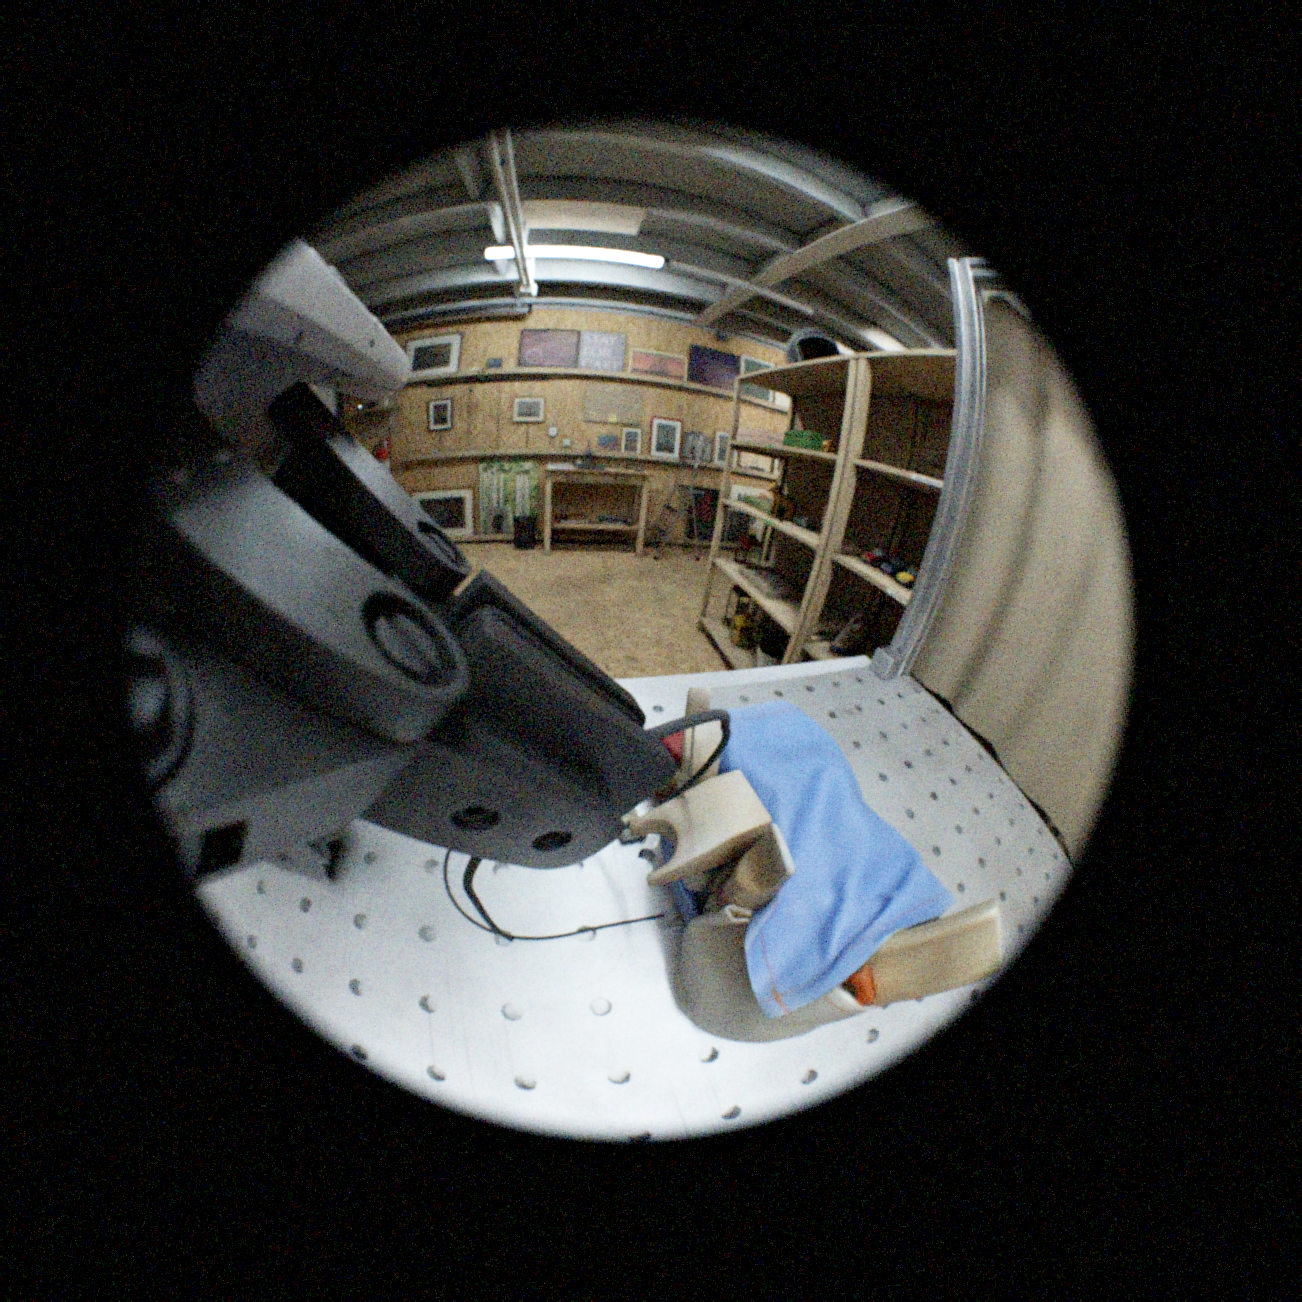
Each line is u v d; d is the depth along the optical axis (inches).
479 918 6.06
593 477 113.12
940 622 15.25
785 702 7.72
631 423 122.15
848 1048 2.50
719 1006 3.52
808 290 62.45
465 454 113.65
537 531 138.03
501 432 115.31
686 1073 2.89
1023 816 6.92
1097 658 4.74
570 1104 2.01
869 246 31.02
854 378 29.63
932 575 14.22
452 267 59.91
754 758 6.09
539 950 5.64
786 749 6.47
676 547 147.92
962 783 9.65
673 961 5.66
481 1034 3.33
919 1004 2.75
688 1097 2.24
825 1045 2.84
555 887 7.24
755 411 126.34
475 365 99.41
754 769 5.76
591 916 6.64
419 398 100.33
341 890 5.32
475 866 2.31
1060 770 6.13
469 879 2.38
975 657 13.08
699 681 15.82
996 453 9.57
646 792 2.10
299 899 4.40
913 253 23.16
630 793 2.03
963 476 11.10
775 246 40.82
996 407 8.51
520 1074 2.58
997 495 10.26
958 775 10.09
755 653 70.89
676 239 53.02
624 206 34.29
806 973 2.87
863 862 3.94
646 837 8.71
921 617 15.12
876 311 59.33
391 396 96.27
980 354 7.29
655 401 119.52
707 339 108.01
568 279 71.65
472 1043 3.04
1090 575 5.21
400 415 101.53
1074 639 6.35
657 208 34.82
